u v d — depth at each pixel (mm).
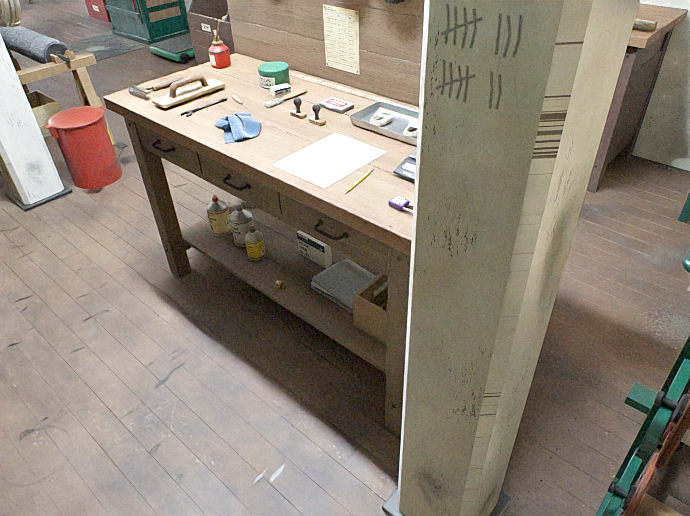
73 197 3225
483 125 783
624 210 2924
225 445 1859
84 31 6191
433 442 1307
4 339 2300
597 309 2327
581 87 719
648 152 3343
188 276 2597
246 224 2372
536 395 1981
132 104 1992
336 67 2059
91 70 5082
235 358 2172
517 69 707
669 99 3123
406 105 1901
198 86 2051
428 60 793
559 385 2014
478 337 1012
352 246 1511
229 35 4608
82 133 3093
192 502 1701
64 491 1744
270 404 1988
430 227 958
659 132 3244
